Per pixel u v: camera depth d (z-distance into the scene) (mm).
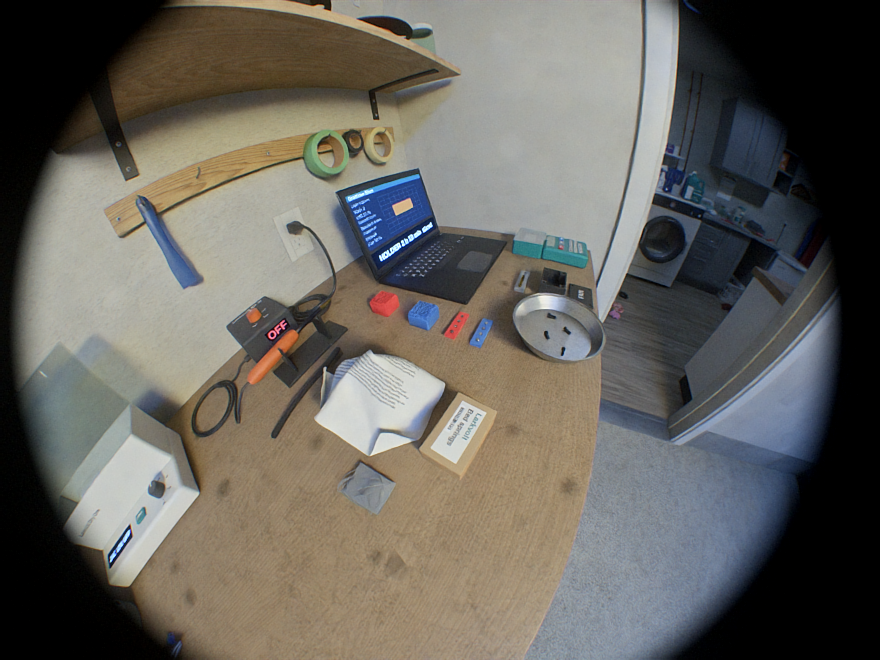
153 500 131
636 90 234
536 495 180
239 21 70
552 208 557
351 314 438
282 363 350
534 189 549
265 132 296
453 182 661
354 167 520
